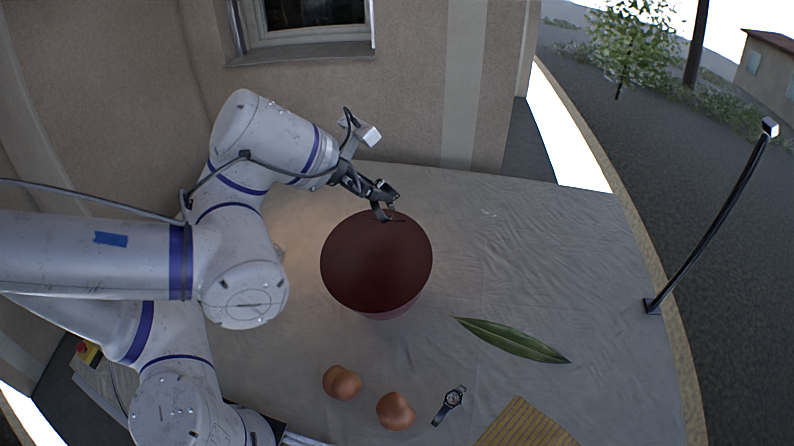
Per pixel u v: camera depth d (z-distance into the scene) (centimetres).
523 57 357.7
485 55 114.7
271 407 65.1
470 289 90.6
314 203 121.7
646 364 66.3
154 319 44.2
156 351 42.9
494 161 147.0
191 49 132.4
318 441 57.3
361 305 65.0
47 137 68.7
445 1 103.3
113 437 98.2
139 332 40.6
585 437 55.6
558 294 87.3
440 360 74.7
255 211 38.5
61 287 18.8
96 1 70.5
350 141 48.8
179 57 128.5
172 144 138.1
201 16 119.3
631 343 72.0
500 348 75.9
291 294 90.4
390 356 76.0
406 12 109.1
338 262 70.5
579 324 79.0
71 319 31.1
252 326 32.8
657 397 58.5
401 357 75.8
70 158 80.8
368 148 156.9
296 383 70.2
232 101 35.7
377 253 70.9
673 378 61.1
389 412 58.8
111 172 103.1
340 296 66.3
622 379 64.7
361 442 59.8
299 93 142.5
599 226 108.1
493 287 90.7
